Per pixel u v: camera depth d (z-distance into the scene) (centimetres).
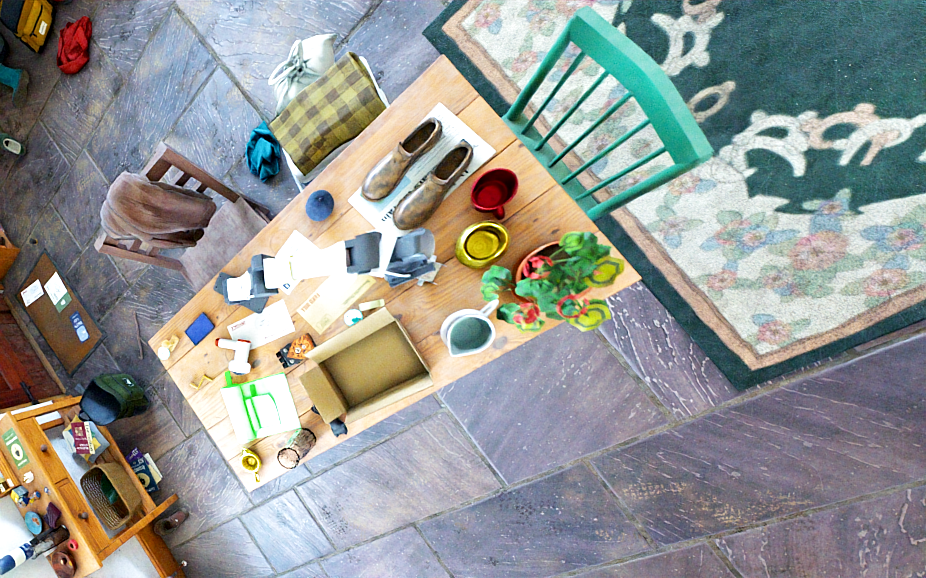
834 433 128.1
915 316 115.9
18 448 210.4
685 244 134.6
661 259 137.9
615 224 141.6
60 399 286.5
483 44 148.9
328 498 215.4
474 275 105.6
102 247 139.5
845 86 113.9
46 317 292.2
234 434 150.8
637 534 156.5
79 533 200.2
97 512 249.7
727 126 125.4
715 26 122.7
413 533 197.6
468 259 99.9
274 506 232.6
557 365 158.1
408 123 105.9
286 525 231.2
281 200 196.3
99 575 235.2
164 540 280.6
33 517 215.5
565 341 155.5
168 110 215.3
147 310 248.4
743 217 127.5
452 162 100.5
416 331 114.7
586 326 79.4
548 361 159.2
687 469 146.2
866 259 118.0
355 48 169.2
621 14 131.3
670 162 132.6
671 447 147.1
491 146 98.8
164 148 120.0
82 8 228.1
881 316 118.7
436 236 107.9
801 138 119.3
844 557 132.3
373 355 121.2
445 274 108.7
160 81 214.2
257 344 139.0
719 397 138.8
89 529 206.6
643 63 76.3
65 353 290.3
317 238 122.8
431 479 188.7
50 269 280.6
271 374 138.8
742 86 122.5
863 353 122.5
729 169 126.9
